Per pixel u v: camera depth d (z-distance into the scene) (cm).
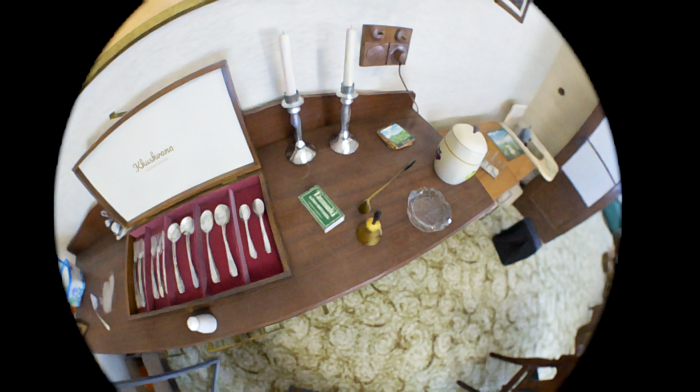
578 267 118.1
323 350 104.2
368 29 37.8
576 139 65.2
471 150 38.5
